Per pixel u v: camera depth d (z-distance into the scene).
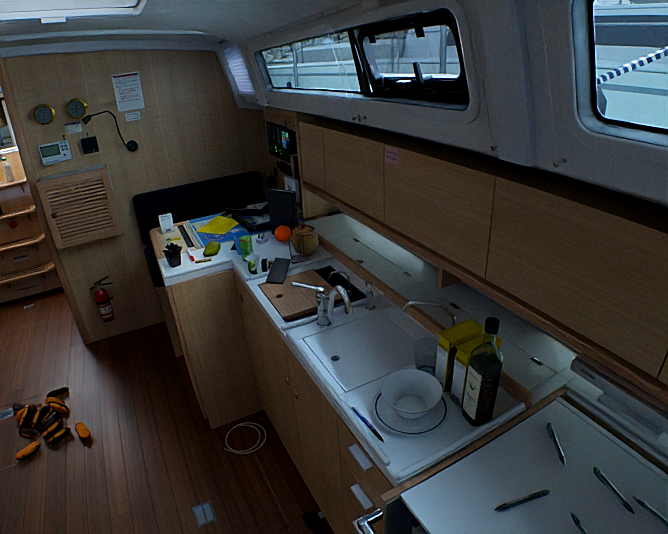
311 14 1.133
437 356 1.093
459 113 0.853
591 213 0.856
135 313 2.976
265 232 2.170
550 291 1.008
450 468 0.896
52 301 3.432
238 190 2.936
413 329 1.372
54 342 2.889
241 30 1.670
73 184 2.342
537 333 1.301
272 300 1.576
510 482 0.848
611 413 0.979
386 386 1.060
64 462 1.944
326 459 1.340
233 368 2.085
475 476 0.871
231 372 2.089
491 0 0.605
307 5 1.066
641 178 0.548
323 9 1.053
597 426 0.954
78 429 2.094
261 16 1.335
